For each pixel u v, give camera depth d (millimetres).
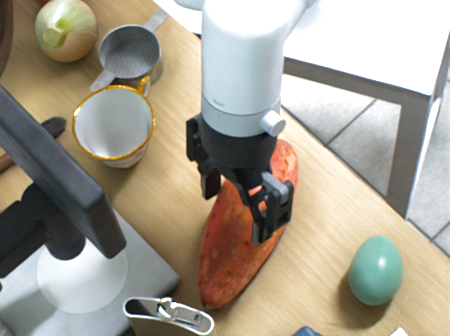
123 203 1199
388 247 1063
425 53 1354
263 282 1127
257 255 1086
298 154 1182
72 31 1232
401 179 1578
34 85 1290
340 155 2094
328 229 1137
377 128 2103
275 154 1102
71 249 1045
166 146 1219
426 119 1387
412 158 1503
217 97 925
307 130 2131
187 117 1230
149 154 1219
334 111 2138
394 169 1558
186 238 1166
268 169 998
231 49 872
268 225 1019
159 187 1198
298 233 1142
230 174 1017
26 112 883
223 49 877
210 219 1109
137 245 1147
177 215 1180
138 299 1045
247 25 857
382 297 1050
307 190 1162
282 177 1093
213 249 1087
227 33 863
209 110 948
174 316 1018
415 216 2007
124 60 1275
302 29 1405
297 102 2163
